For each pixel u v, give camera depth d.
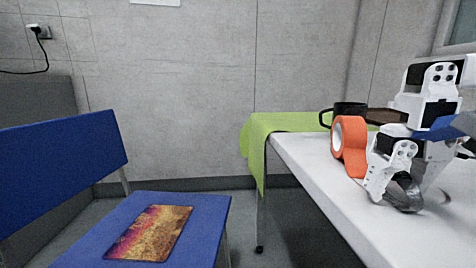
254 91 1.507
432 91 0.220
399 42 1.129
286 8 1.393
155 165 1.574
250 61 1.452
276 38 1.432
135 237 0.606
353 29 1.469
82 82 1.388
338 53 1.499
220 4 1.349
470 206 0.284
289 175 1.708
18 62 1.330
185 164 1.596
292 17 1.410
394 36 1.159
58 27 1.303
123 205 0.755
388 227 0.240
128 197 0.803
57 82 1.269
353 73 1.479
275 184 1.715
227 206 0.740
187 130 1.531
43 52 1.328
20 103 1.047
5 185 0.458
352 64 1.491
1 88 0.965
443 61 0.226
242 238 1.196
